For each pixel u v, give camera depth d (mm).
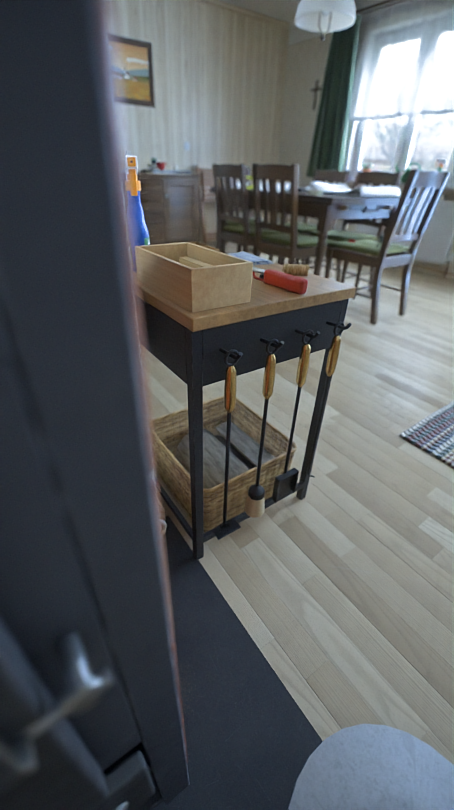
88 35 86
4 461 126
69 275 110
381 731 468
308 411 1542
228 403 657
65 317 115
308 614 826
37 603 168
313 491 1152
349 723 657
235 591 867
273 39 4411
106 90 94
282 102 4867
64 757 199
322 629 799
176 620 804
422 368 1932
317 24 2435
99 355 128
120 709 273
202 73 4154
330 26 2430
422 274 3898
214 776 590
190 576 894
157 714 321
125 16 3518
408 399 1653
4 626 163
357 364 1946
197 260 731
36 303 108
